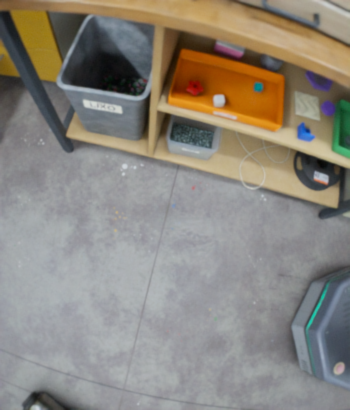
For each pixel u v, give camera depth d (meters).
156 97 0.744
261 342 1.196
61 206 1.236
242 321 1.208
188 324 1.187
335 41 0.444
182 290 1.213
